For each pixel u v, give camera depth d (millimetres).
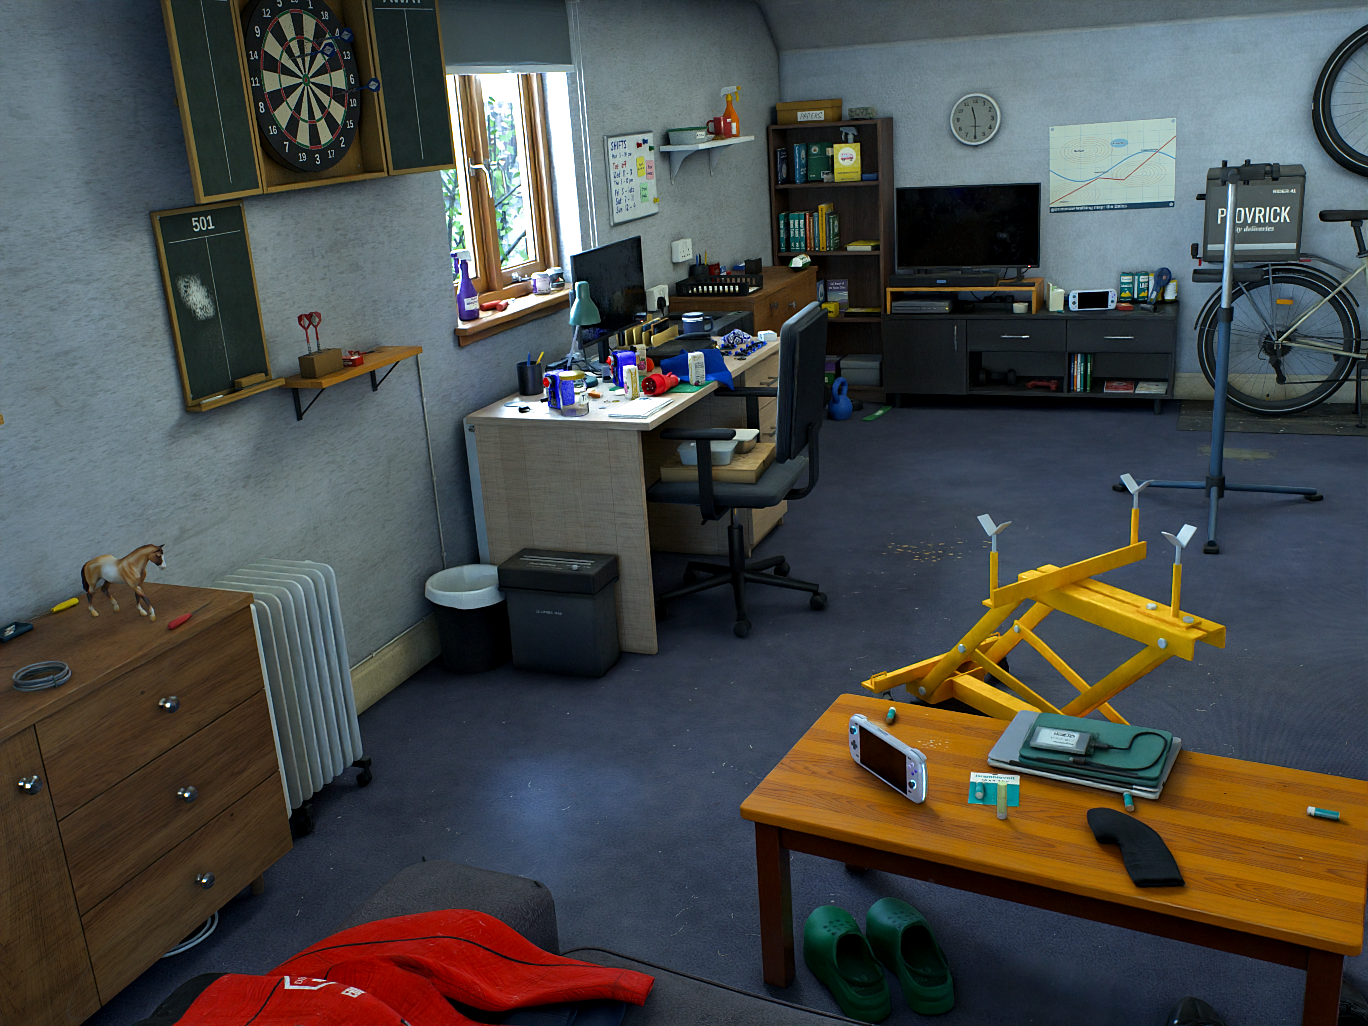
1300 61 5963
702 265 5895
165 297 2981
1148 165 6332
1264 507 4939
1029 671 3722
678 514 4829
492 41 4187
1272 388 6420
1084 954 2520
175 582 3059
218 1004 1625
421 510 3991
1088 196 6477
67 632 2574
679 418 4707
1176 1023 2268
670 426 4731
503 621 3964
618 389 4125
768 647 3998
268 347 3311
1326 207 6103
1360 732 3269
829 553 4763
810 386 4036
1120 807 2293
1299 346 5935
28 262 2635
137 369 2916
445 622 3911
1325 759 3156
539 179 4802
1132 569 4421
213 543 3168
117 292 2851
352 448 3656
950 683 3509
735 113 5972
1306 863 2100
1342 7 5833
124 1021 2513
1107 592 3012
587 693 3770
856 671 3795
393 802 3246
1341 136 5993
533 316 4546
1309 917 1968
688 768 3314
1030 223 6419
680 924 2694
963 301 6779
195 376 3065
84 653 2464
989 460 5774
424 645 4026
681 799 3170
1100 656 3786
